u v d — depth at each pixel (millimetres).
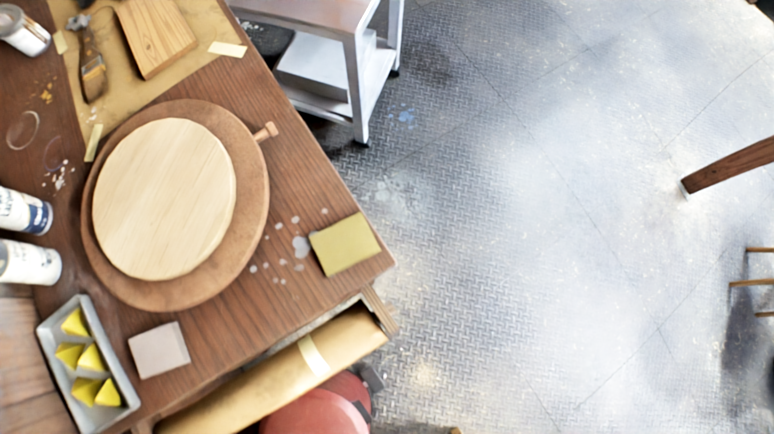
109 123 604
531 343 1353
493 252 1427
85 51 644
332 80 1222
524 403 1302
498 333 1361
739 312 1369
